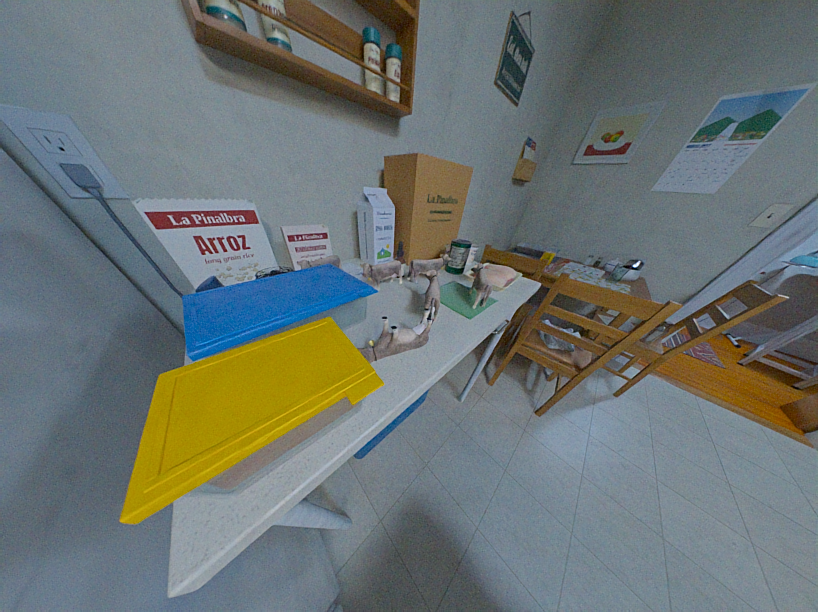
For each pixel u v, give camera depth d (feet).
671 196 3.683
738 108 2.906
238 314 0.799
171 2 0.898
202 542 0.437
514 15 2.151
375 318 1.283
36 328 0.559
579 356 3.233
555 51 2.986
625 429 3.628
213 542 0.439
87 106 0.890
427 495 2.644
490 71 2.359
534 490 2.760
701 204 3.472
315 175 1.691
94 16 0.803
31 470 0.421
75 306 0.711
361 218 1.929
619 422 3.744
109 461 0.578
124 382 0.762
